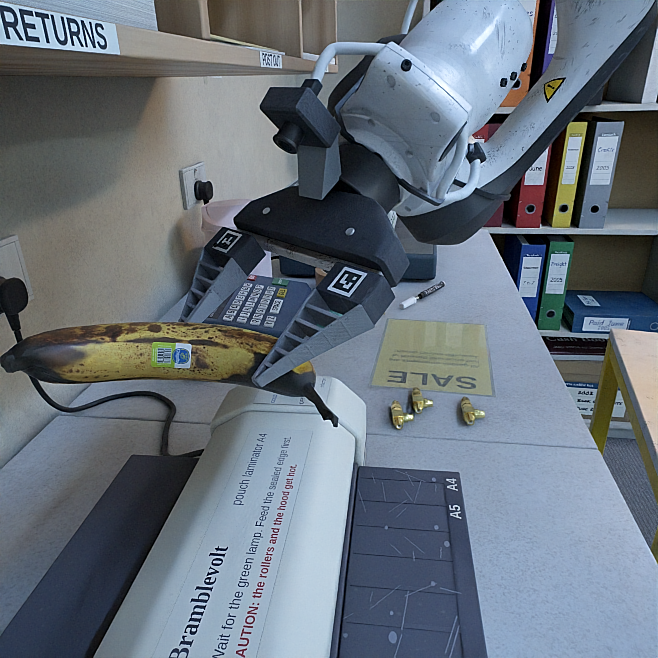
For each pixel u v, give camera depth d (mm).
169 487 446
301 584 304
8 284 527
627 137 1884
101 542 394
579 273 2100
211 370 330
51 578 367
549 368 708
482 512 476
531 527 459
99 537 399
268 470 387
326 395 470
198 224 1091
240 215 394
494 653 360
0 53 184
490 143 489
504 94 402
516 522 465
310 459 398
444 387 667
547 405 628
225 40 379
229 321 749
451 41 369
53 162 641
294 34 563
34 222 612
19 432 601
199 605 289
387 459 545
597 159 1646
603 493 495
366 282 303
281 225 363
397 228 1166
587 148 1682
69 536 461
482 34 374
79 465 547
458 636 320
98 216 738
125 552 385
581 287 2121
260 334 342
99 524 410
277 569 308
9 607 401
